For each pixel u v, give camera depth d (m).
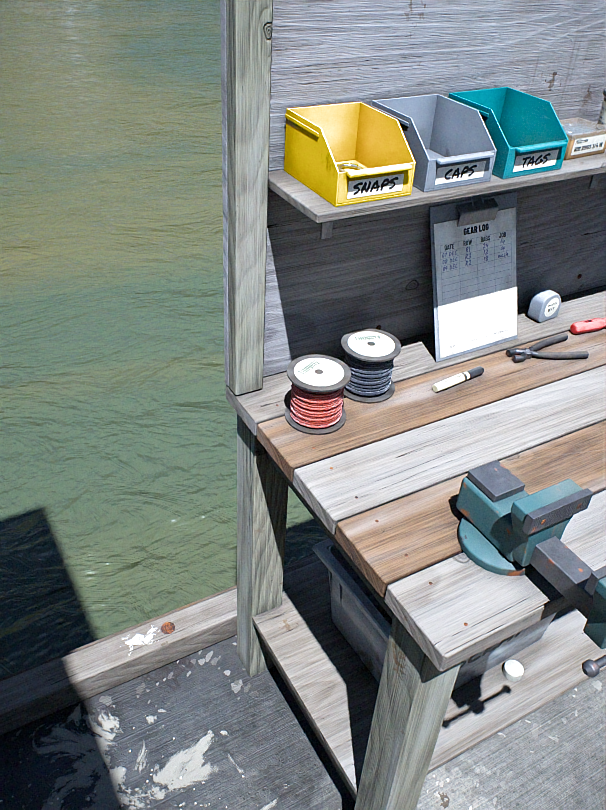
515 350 1.580
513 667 1.665
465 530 1.136
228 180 1.185
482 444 1.337
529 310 1.714
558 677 1.674
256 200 1.199
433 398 1.445
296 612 1.780
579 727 1.848
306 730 1.804
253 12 1.031
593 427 1.396
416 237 1.468
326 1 1.112
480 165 1.205
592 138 1.356
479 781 1.725
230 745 1.763
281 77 1.143
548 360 1.581
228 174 1.179
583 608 0.989
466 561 1.109
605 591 0.898
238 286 1.274
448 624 1.015
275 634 1.727
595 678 1.963
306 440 1.320
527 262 1.681
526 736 1.821
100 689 1.840
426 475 1.261
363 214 1.127
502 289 1.584
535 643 1.745
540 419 1.408
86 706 1.824
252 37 1.050
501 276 1.572
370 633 1.575
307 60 1.149
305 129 1.126
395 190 1.145
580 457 1.322
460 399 1.447
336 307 1.464
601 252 1.800
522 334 1.664
